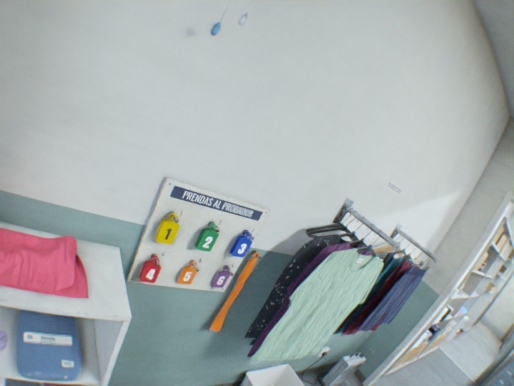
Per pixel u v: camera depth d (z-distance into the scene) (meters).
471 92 1.410
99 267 0.759
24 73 0.531
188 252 1.018
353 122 1.094
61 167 0.691
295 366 2.059
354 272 1.224
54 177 0.693
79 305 0.605
